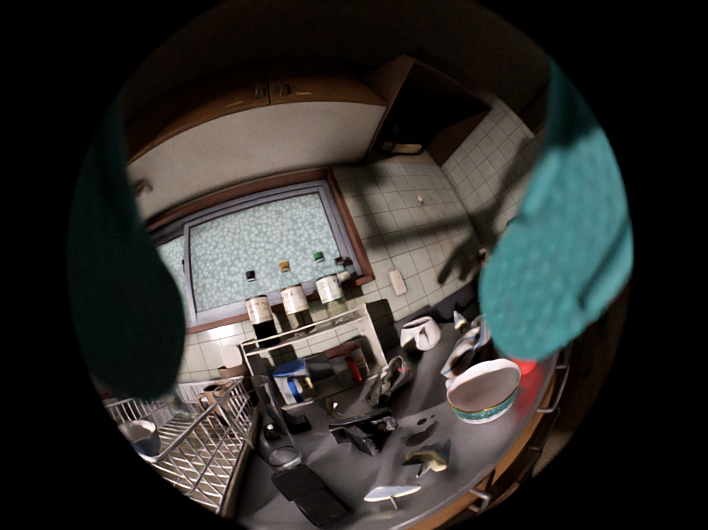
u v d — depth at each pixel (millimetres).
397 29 448
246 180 664
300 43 496
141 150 214
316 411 302
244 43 340
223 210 665
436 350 415
